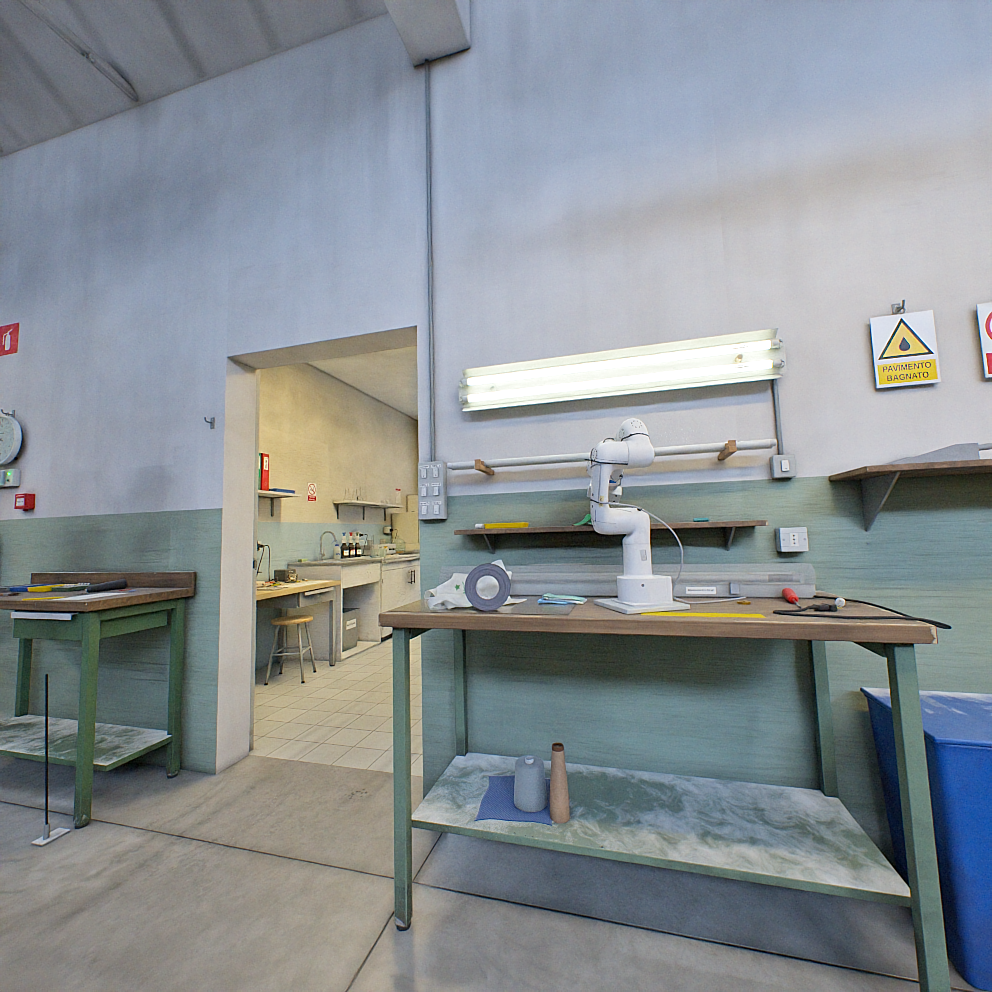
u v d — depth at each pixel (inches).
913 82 63.46
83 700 72.65
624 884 56.71
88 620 73.68
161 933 51.51
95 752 79.77
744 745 62.89
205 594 90.25
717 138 70.11
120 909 55.06
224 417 92.38
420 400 80.58
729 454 61.44
